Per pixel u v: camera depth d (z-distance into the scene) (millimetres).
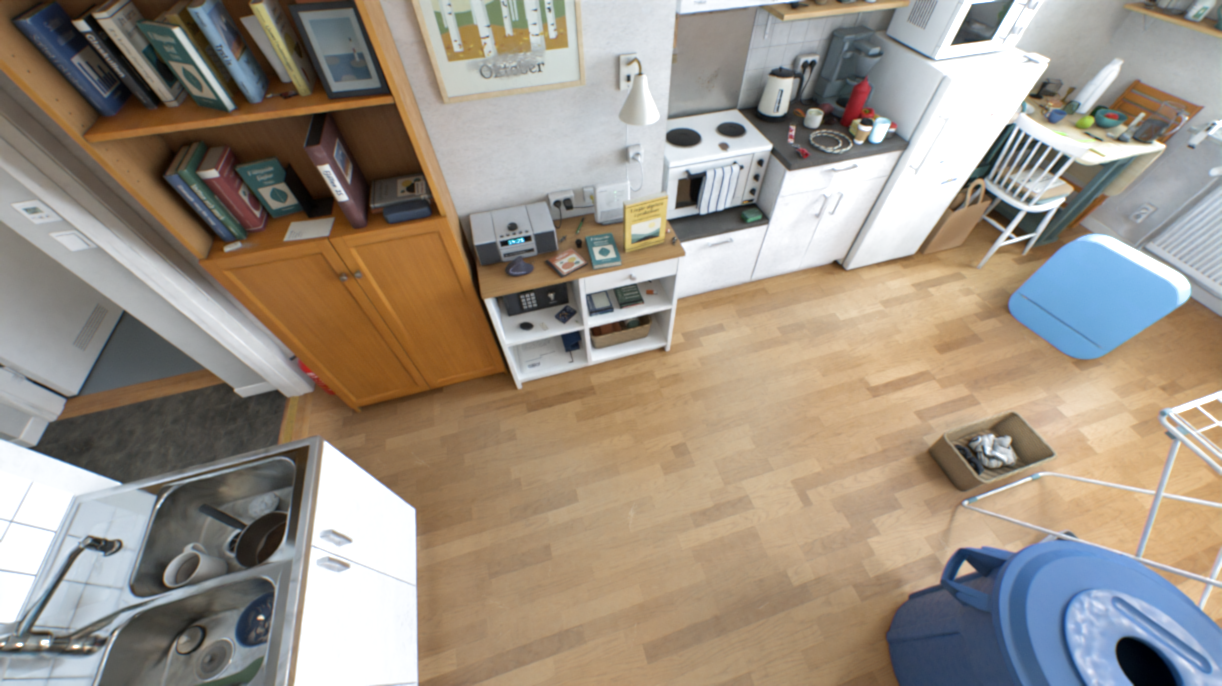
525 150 1763
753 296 2777
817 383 2376
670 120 2317
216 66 1190
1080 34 2743
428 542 1888
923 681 1432
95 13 1028
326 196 1640
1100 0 2594
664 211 1812
